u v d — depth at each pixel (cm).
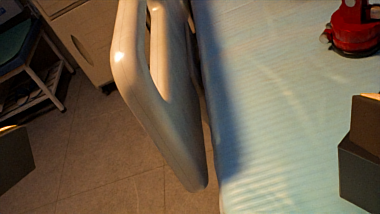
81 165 177.2
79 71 234.4
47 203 172.8
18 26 199.7
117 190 157.1
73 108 210.6
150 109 49.3
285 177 51.9
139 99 47.6
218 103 66.4
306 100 57.9
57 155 191.0
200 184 64.8
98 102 202.3
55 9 156.0
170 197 142.8
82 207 160.7
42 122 217.8
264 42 70.5
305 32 67.3
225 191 55.9
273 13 74.9
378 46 56.5
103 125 187.7
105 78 189.2
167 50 65.5
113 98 198.0
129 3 53.1
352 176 40.6
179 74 68.6
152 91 48.1
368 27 53.3
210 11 86.0
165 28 70.3
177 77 66.0
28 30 193.0
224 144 60.6
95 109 199.6
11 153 6.4
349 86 55.9
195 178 63.1
